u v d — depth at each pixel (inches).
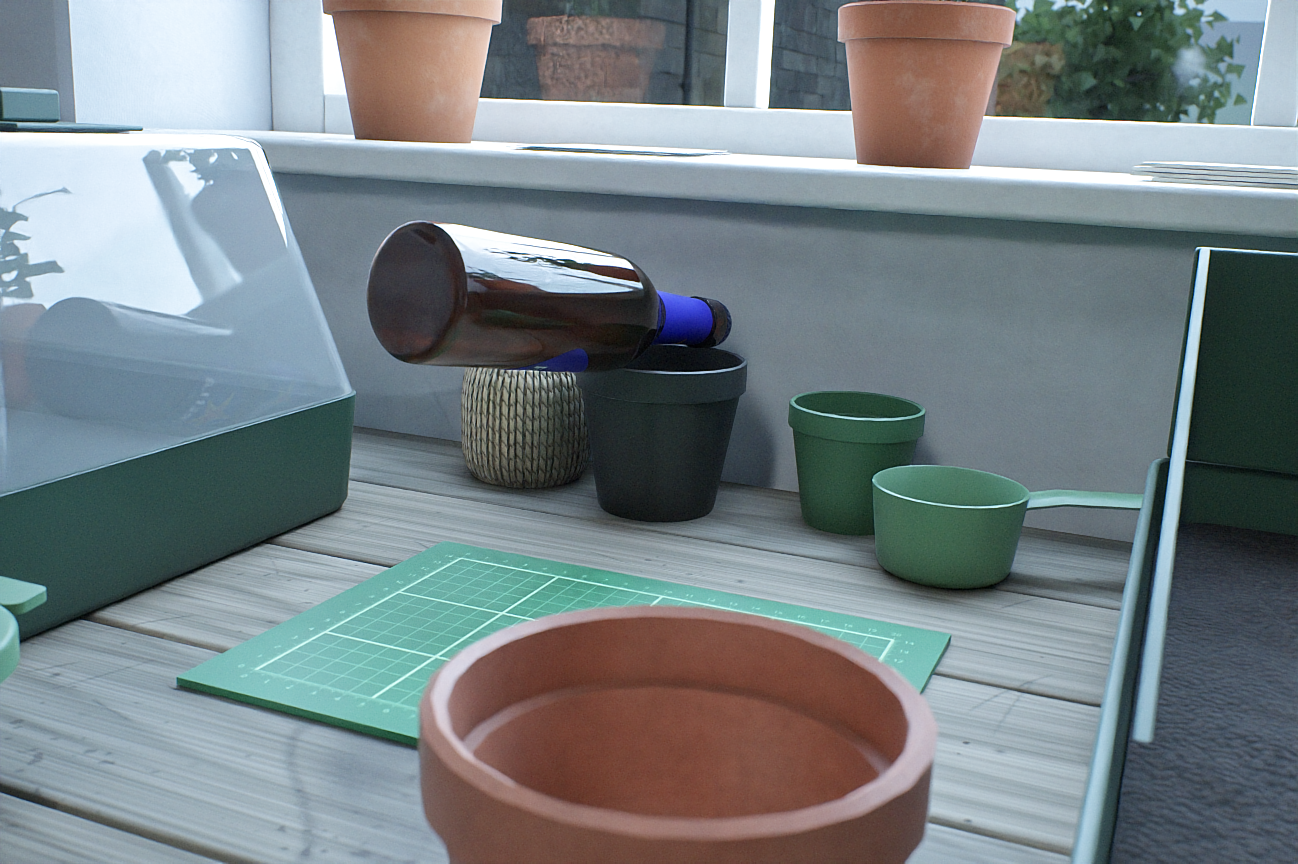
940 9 28.19
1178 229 24.70
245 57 41.93
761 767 11.46
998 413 27.60
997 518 22.40
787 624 11.39
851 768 10.71
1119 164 33.34
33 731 16.42
